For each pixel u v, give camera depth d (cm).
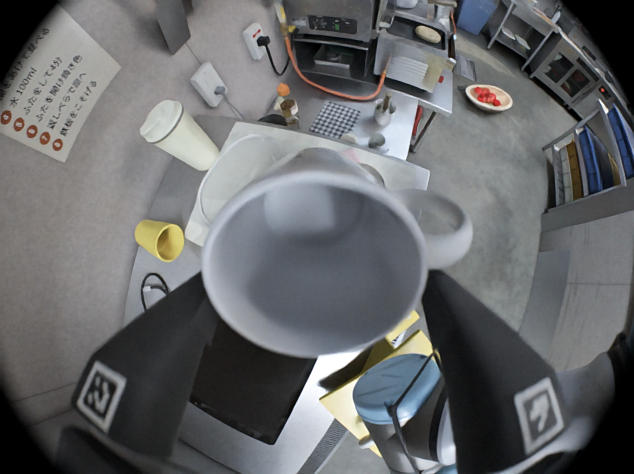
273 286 11.3
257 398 35.1
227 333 37.7
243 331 7.9
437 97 71.7
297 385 34.6
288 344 8.7
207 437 35.0
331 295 11.6
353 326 9.1
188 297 7.1
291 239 15.9
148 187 41.9
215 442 34.6
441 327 6.2
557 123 102.9
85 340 28.8
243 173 41.9
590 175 53.3
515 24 83.4
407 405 12.2
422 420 11.0
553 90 95.4
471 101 113.4
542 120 106.5
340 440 99.7
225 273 7.9
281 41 62.1
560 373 5.7
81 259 27.6
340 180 5.1
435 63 54.0
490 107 105.5
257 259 11.5
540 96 108.8
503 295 99.4
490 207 107.8
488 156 111.7
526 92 111.8
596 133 77.6
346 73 78.2
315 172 5.1
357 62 78.7
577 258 59.1
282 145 41.6
